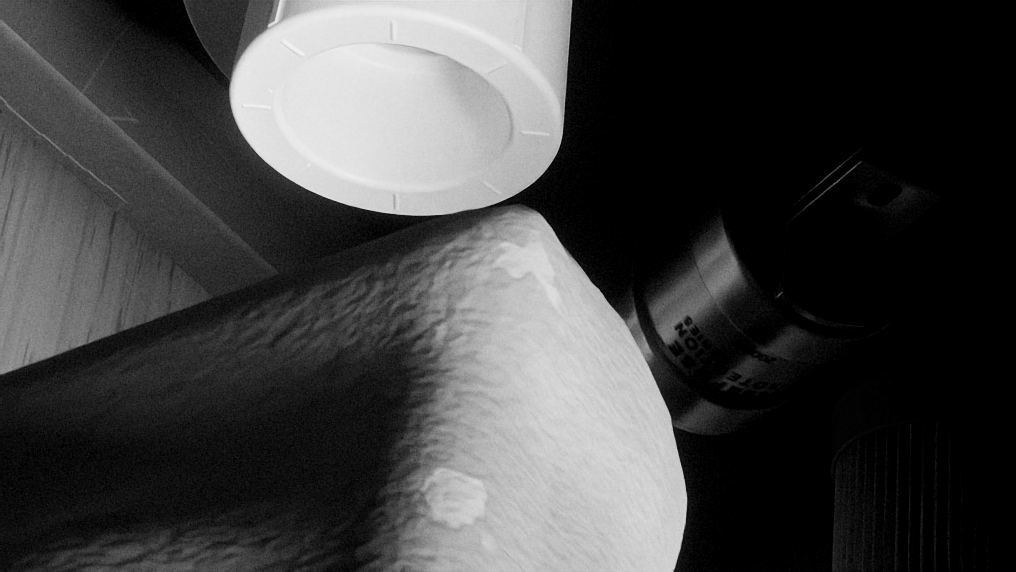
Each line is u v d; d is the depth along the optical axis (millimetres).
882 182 316
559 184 351
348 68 286
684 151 342
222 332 72
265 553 60
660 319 337
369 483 61
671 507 72
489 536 61
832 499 414
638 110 336
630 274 342
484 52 260
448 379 66
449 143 282
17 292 407
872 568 364
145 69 334
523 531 63
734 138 339
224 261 348
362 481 62
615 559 66
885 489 369
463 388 66
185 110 340
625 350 74
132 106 330
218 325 73
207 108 343
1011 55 319
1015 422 375
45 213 418
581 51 327
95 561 59
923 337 373
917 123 332
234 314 73
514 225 72
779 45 322
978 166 339
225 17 288
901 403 375
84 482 69
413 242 72
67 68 320
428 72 289
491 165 276
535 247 71
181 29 332
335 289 71
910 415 373
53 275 416
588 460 68
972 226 350
